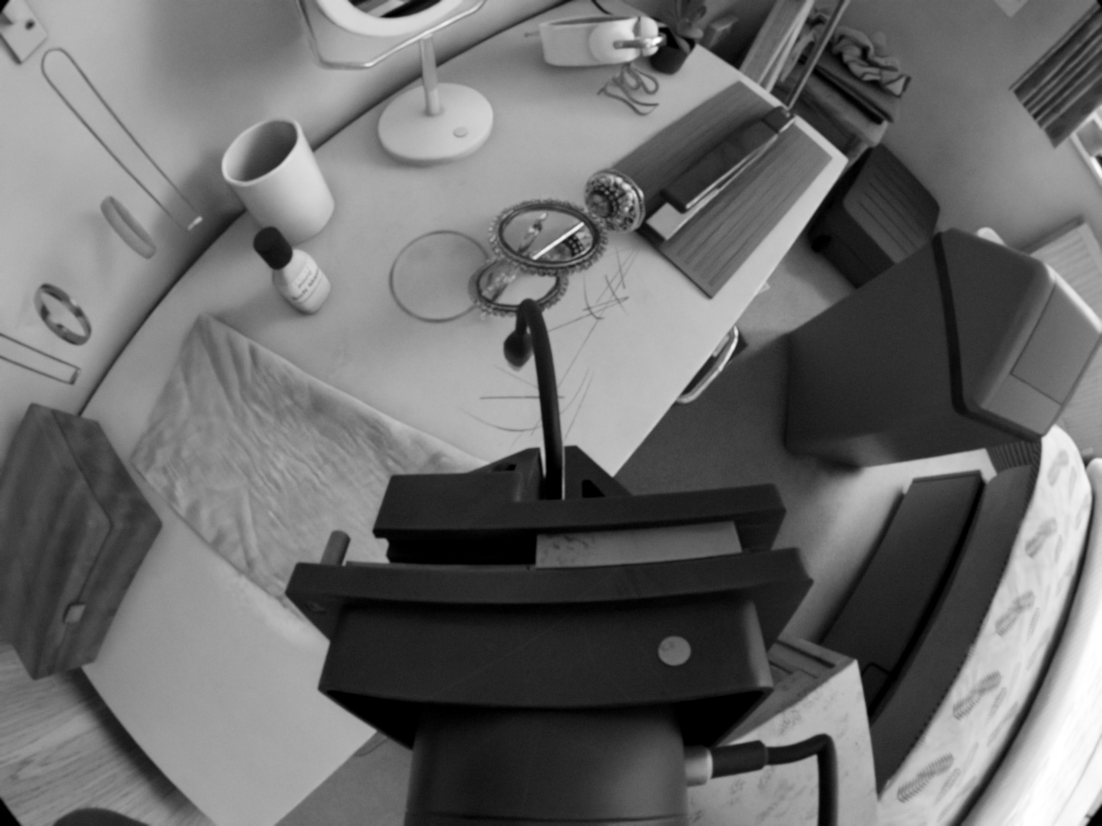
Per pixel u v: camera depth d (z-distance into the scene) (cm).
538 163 41.9
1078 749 45.1
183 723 27.3
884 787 47.1
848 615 104.3
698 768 8.0
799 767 32.4
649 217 40.5
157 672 28.0
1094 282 78.4
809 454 116.9
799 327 120.9
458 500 9.7
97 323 29.7
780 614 8.2
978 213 115.2
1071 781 42.1
